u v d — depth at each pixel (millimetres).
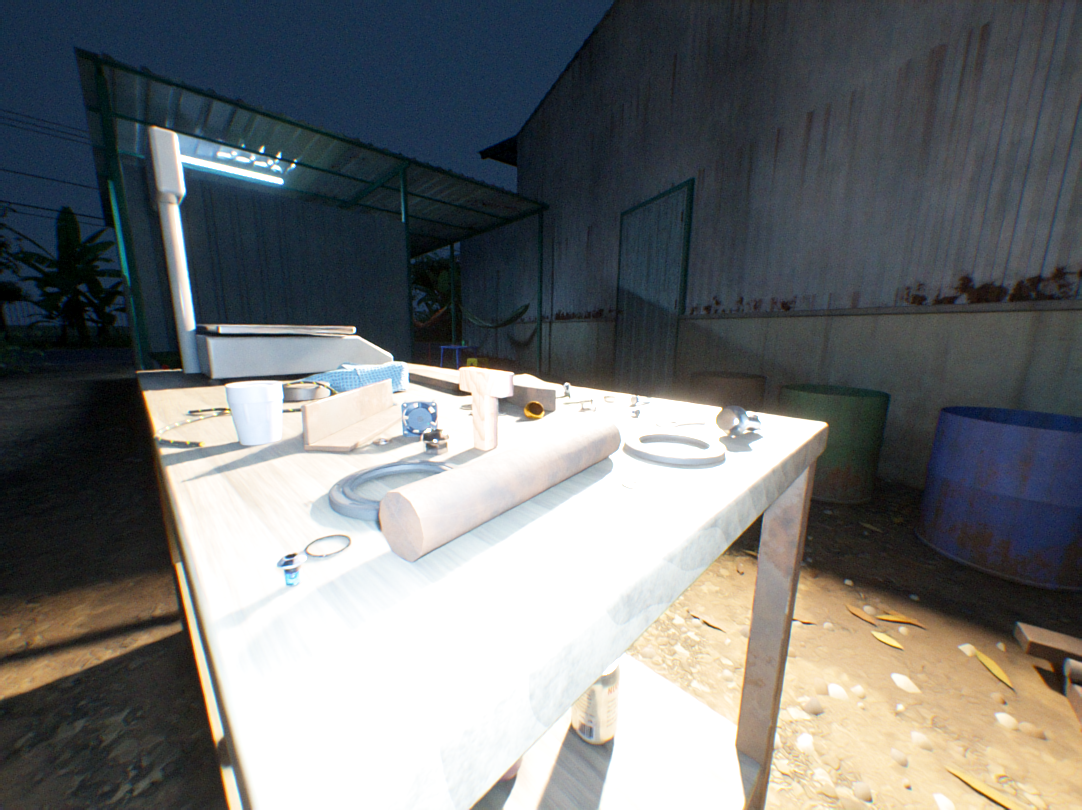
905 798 711
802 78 2631
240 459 322
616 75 4719
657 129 4061
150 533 1572
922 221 2081
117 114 3738
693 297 3692
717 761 537
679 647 1043
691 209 3645
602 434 312
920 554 1498
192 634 744
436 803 107
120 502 1840
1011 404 1775
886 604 1220
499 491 214
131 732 807
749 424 416
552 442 269
